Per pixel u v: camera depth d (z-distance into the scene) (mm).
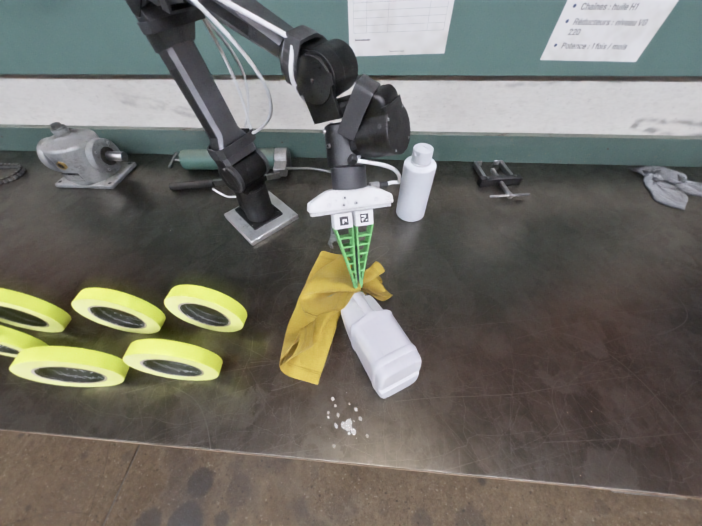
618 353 446
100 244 625
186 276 563
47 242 633
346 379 430
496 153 773
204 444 381
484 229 628
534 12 541
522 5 535
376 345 367
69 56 668
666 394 407
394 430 386
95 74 696
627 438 374
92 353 365
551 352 450
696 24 537
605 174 747
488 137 740
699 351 445
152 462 1080
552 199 687
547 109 696
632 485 344
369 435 383
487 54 600
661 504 971
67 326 498
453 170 775
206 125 484
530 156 772
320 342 465
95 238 637
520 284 533
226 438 385
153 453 1098
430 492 1005
